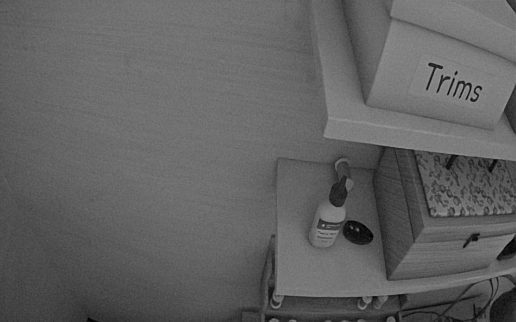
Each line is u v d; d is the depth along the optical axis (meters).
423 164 0.503
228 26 0.524
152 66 0.569
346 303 0.878
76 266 1.085
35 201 0.860
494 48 0.269
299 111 0.611
